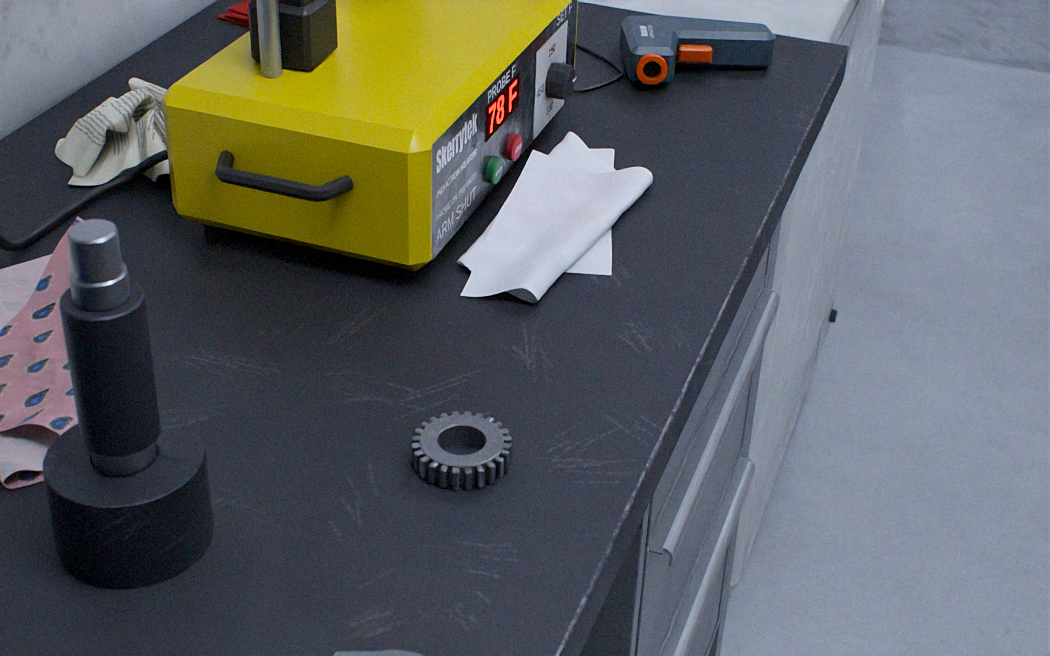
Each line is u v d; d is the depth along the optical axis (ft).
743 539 6.753
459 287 3.655
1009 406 8.431
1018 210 10.441
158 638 2.623
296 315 3.521
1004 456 8.036
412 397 3.261
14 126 4.313
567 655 2.688
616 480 3.044
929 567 7.260
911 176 10.824
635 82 4.684
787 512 7.571
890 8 13.703
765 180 4.204
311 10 3.621
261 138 3.543
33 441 3.064
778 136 4.450
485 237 3.803
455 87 3.647
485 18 4.038
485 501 2.972
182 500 2.689
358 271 3.701
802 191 5.985
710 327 3.546
